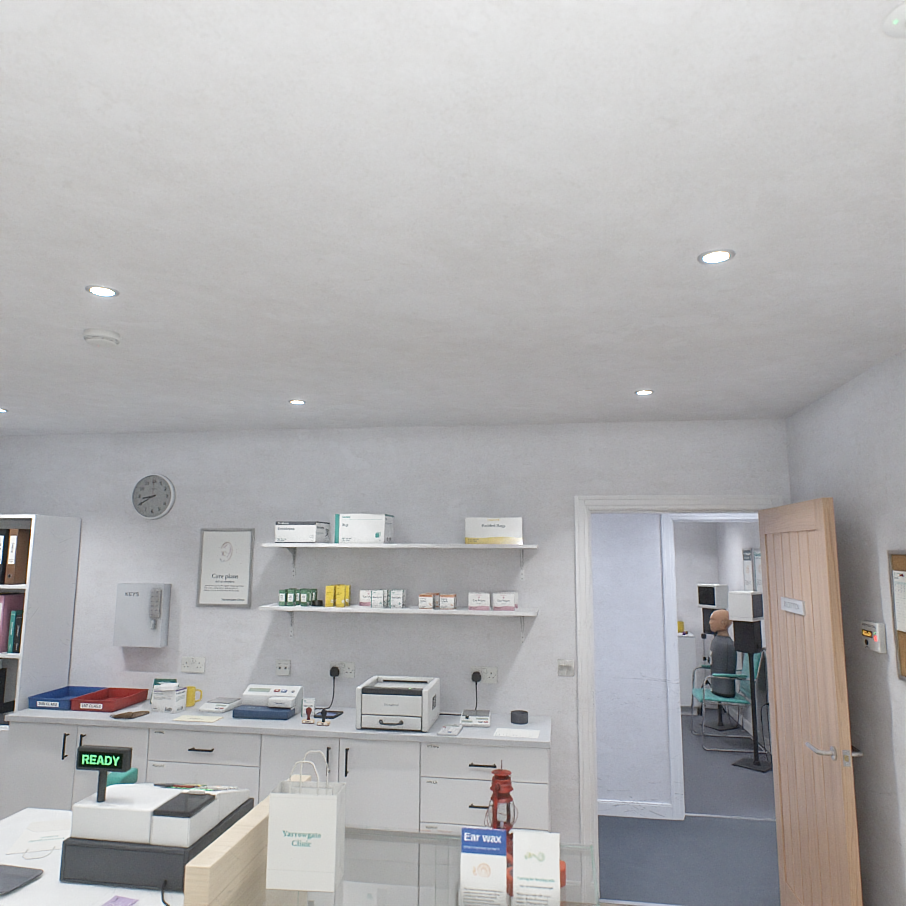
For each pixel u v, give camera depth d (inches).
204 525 162.65
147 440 168.11
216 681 156.79
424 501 155.28
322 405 135.79
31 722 141.57
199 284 74.04
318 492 159.45
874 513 105.31
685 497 145.88
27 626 149.82
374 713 131.85
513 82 41.76
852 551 113.43
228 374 112.17
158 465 166.70
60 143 48.39
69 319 85.69
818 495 127.90
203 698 156.69
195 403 134.75
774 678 135.04
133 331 90.26
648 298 77.22
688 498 145.75
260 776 132.72
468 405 134.84
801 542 118.87
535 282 72.84
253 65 40.45
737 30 37.48
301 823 66.56
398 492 156.51
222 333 90.83
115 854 70.44
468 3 35.76
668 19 36.74
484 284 73.49
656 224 59.75
